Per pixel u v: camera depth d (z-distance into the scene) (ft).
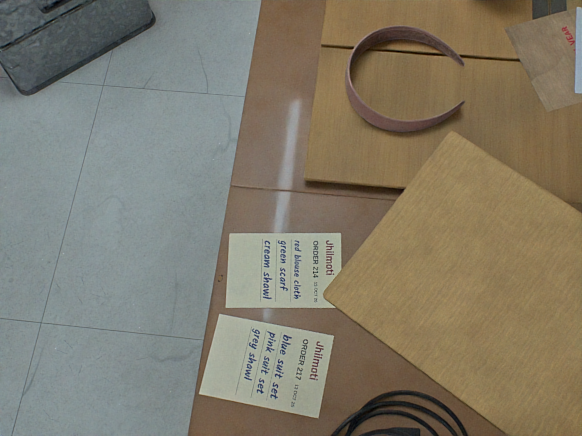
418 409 2.591
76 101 6.096
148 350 5.232
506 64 3.109
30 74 5.966
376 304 2.745
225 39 6.295
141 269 5.480
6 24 5.438
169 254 5.520
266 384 2.652
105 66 6.227
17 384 5.167
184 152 5.866
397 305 2.741
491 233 2.810
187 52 6.255
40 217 5.681
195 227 5.601
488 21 3.201
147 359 5.206
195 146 5.885
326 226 2.894
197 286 5.411
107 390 5.128
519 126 2.987
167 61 6.225
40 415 5.075
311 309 2.761
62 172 5.833
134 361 5.203
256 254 2.855
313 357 2.686
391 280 2.781
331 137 2.997
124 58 6.253
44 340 5.288
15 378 5.185
